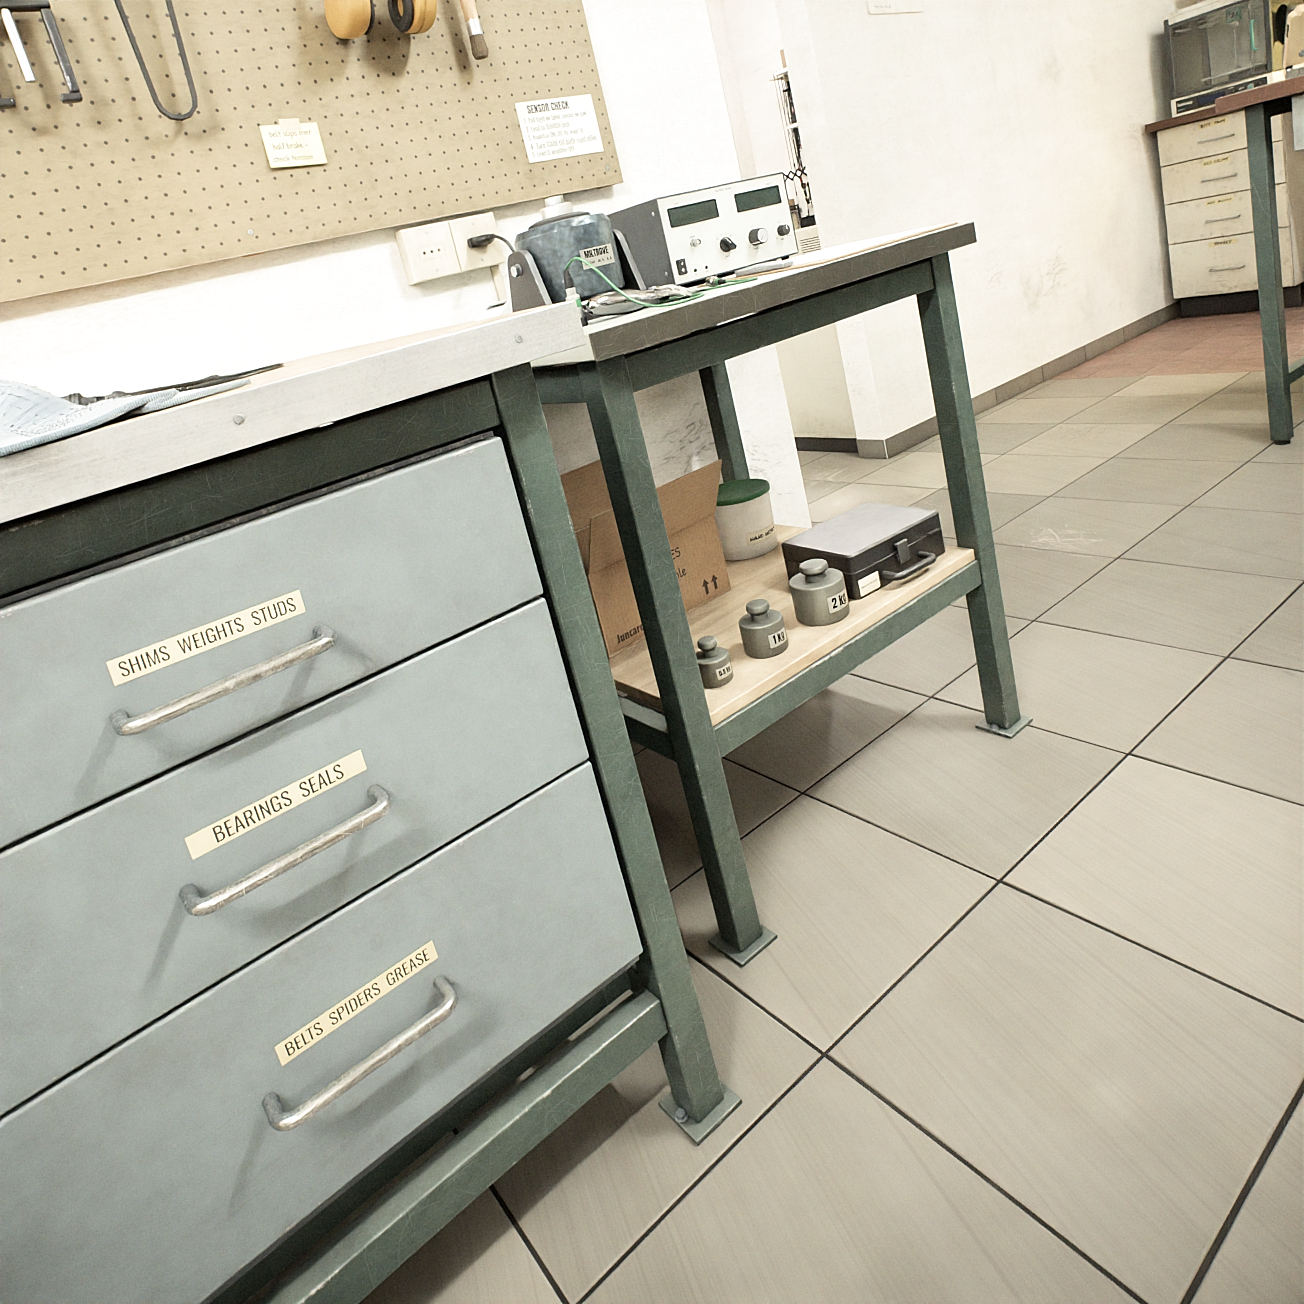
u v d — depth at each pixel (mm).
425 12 1335
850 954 1098
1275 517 1975
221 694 593
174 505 624
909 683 1673
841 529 1407
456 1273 852
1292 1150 792
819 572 1255
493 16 1494
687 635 1057
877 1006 1018
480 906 753
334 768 676
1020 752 1397
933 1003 1005
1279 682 1413
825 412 3362
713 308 1014
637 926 882
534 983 787
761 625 1196
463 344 691
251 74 1284
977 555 1388
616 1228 854
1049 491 2458
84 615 578
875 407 3116
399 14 1366
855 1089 929
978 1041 949
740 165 6649
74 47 1160
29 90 1135
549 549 793
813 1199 837
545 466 787
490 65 1495
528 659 769
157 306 1253
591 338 923
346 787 683
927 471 2897
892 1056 955
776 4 2905
